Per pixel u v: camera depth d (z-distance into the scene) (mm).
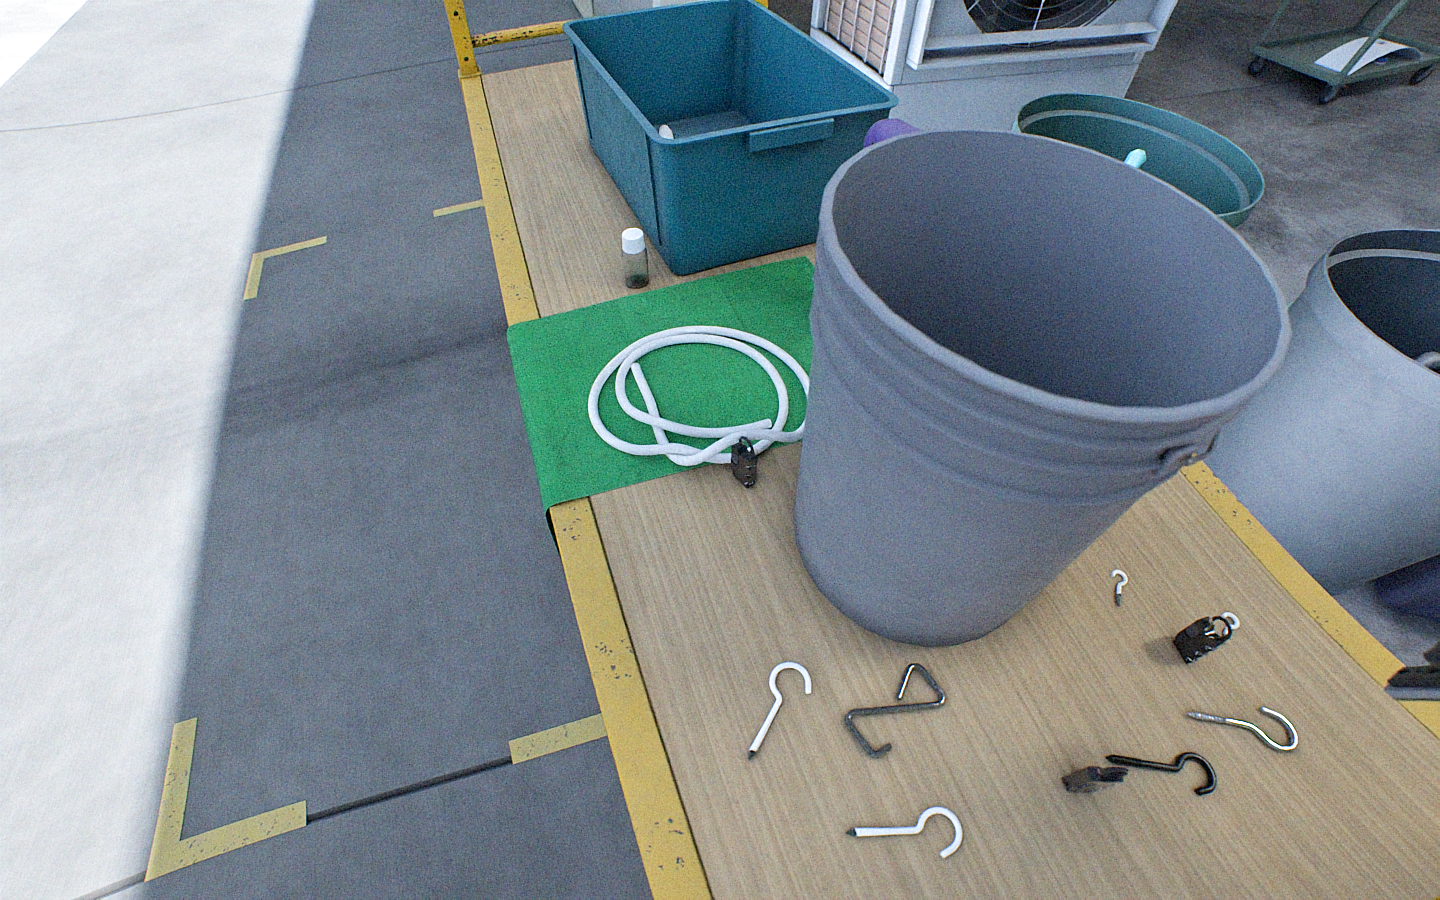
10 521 1651
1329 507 1142
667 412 781
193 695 1370
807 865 491
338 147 2944
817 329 464
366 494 1721
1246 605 624
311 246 2434
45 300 2251
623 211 1045
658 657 600
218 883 1152
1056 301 569
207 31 4047
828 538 565
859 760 542
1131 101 1518
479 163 1155
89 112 3262
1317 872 482
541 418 773
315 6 4325
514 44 3708
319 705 1368
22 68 3614
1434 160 2971
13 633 1456
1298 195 2765
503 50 3651
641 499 708
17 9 4240
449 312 2177
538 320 881
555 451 743
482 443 1832
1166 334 478
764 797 524
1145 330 499
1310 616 618
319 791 1257
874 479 452
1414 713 560
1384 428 1011
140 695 1367
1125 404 528
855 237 516
